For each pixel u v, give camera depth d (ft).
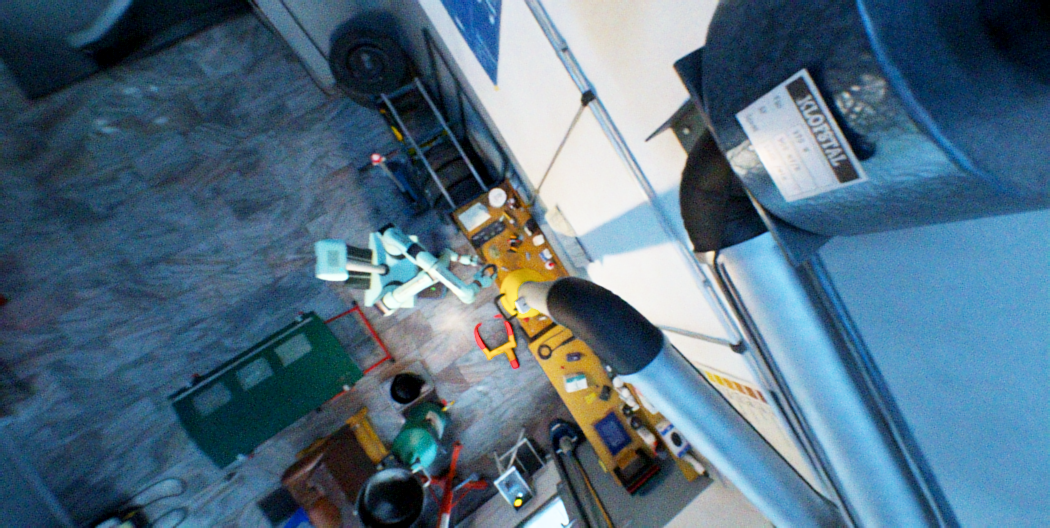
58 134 7.977
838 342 1.321
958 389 1.570
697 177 1.306
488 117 5.777
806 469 3.133
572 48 2.672
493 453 9.395
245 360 5.988
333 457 6.150
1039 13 0.496
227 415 5.835
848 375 1.325
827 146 0.625
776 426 3.167
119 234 8.082
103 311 7.926
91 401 7.774
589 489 7.554
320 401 6.208
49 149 7.925
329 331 6.231
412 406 8.744
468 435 9.300
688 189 1.383
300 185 8.903
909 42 0.504
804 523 1.872
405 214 9.095
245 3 8.868
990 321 1.323
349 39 7.117
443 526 6.968
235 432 5.858
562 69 2.964
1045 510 1.532
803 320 1.325
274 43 9.002
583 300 1.925
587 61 2.600
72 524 7.564
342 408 8.756
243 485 8.235
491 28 3.706
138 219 8.175
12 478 7.418
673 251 3.048
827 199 0.727
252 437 5.947
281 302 8.646
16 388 7.530
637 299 4.476
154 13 8.356
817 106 0.603
